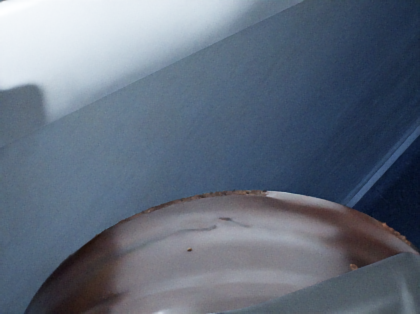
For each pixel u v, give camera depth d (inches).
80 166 7.87
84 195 8.64
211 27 7.39
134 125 8.18
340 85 15.54
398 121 31.78
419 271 4.03
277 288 4.05
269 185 18.26
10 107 5.54
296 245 4.30
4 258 8.18
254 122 12.25
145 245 4.45
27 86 5.50
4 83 5.22
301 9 9.60
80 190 8.42
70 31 5.38
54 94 5.93
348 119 20.07
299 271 4.18
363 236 4.61
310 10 9.93
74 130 7.06
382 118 26.19
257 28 8.86
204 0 6.77
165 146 9.59
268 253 4.24
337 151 23.43
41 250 8.94
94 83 6.33
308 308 3.12
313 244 4.34
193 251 4.28
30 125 6.01
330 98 15.78
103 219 9.92
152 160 9.62
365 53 15.02
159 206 4.66
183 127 9.57
